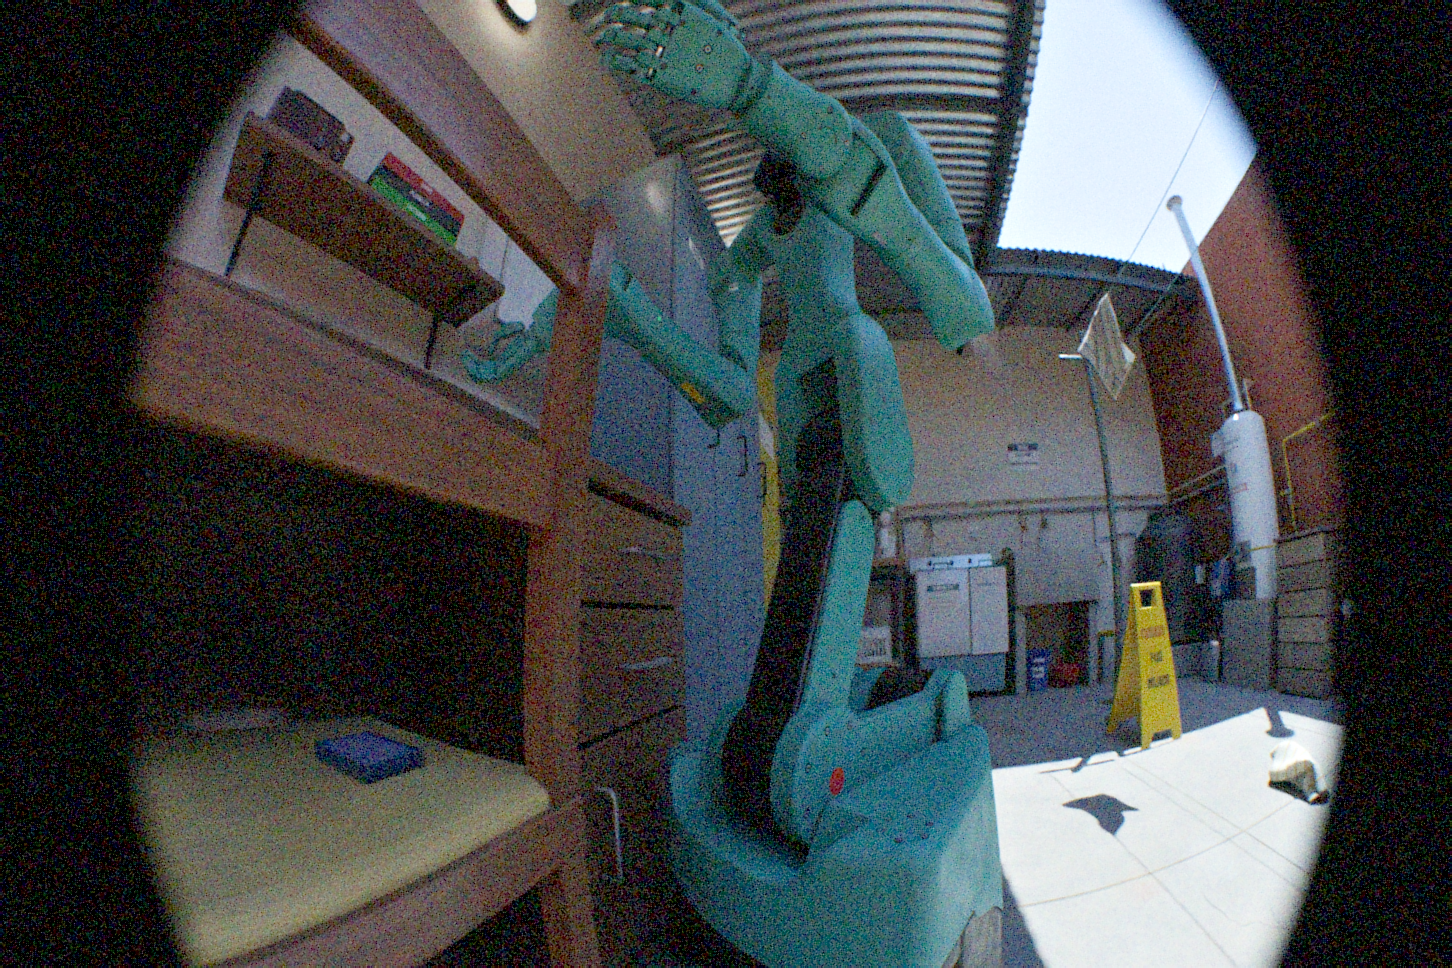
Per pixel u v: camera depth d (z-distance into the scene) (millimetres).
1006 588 2802
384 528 677
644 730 741
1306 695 614
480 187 201
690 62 262
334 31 58
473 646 625
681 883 589
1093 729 1638
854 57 1312
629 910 641
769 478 2309
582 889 325
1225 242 1048
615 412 1136
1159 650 1259
